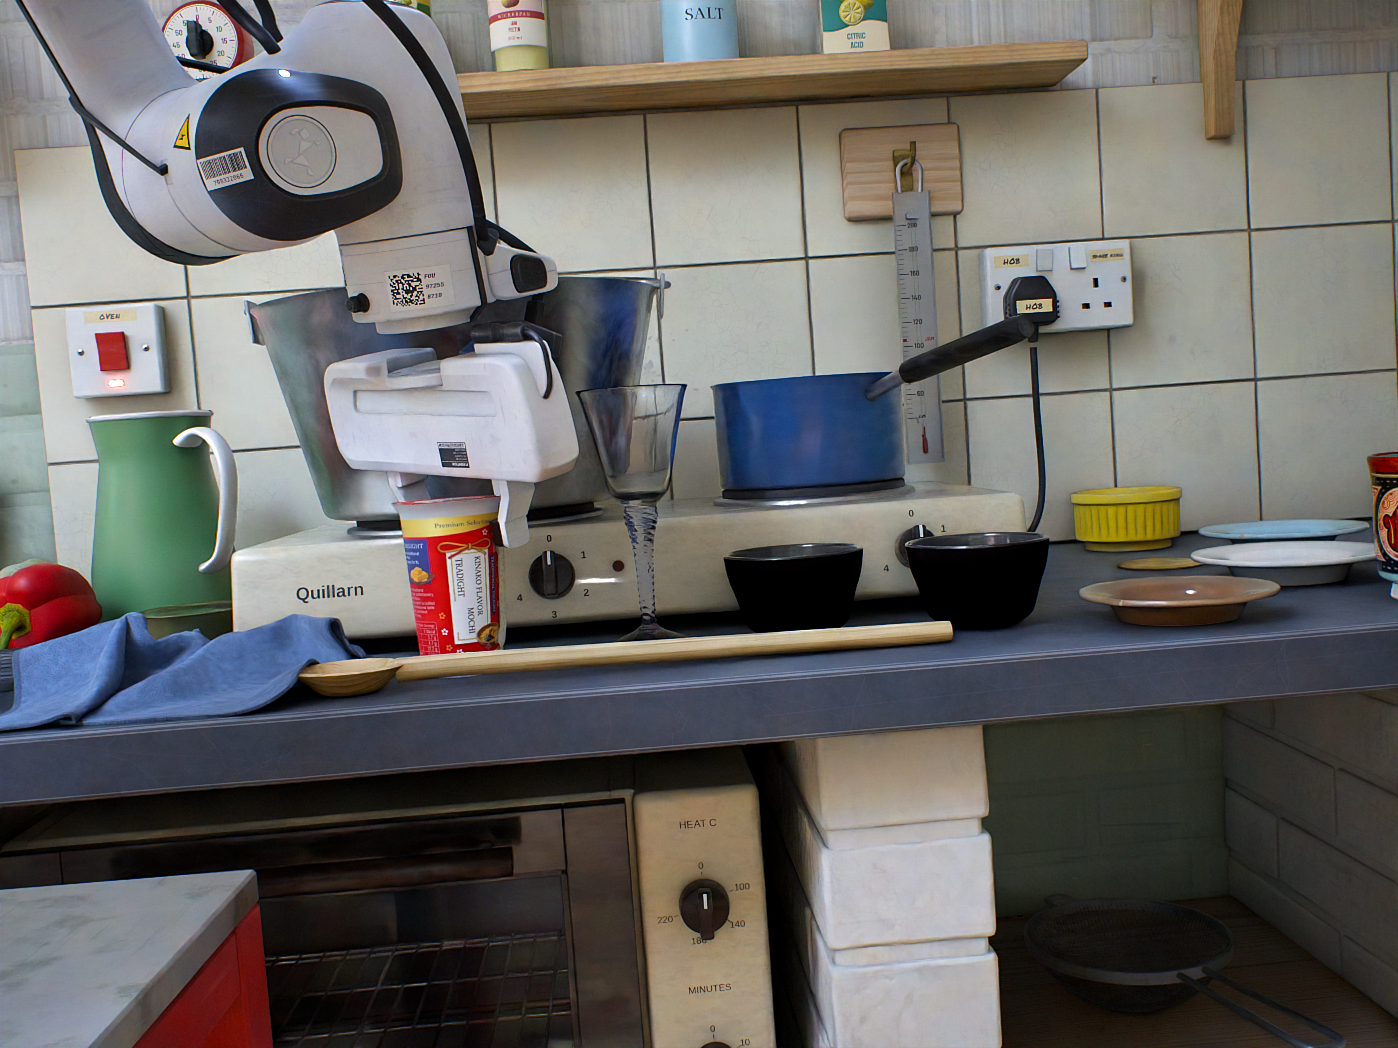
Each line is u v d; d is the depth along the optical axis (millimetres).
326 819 899
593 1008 902
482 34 1335
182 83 791
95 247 1312
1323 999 1160
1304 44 1386
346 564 953
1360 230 1390
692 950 906
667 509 1085
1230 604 830
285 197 708
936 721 782
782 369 1362
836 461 1039
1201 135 1374
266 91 701
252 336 1064
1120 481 1392
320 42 740
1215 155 1376
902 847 834
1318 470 1405
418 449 848
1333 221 1388
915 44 1359
